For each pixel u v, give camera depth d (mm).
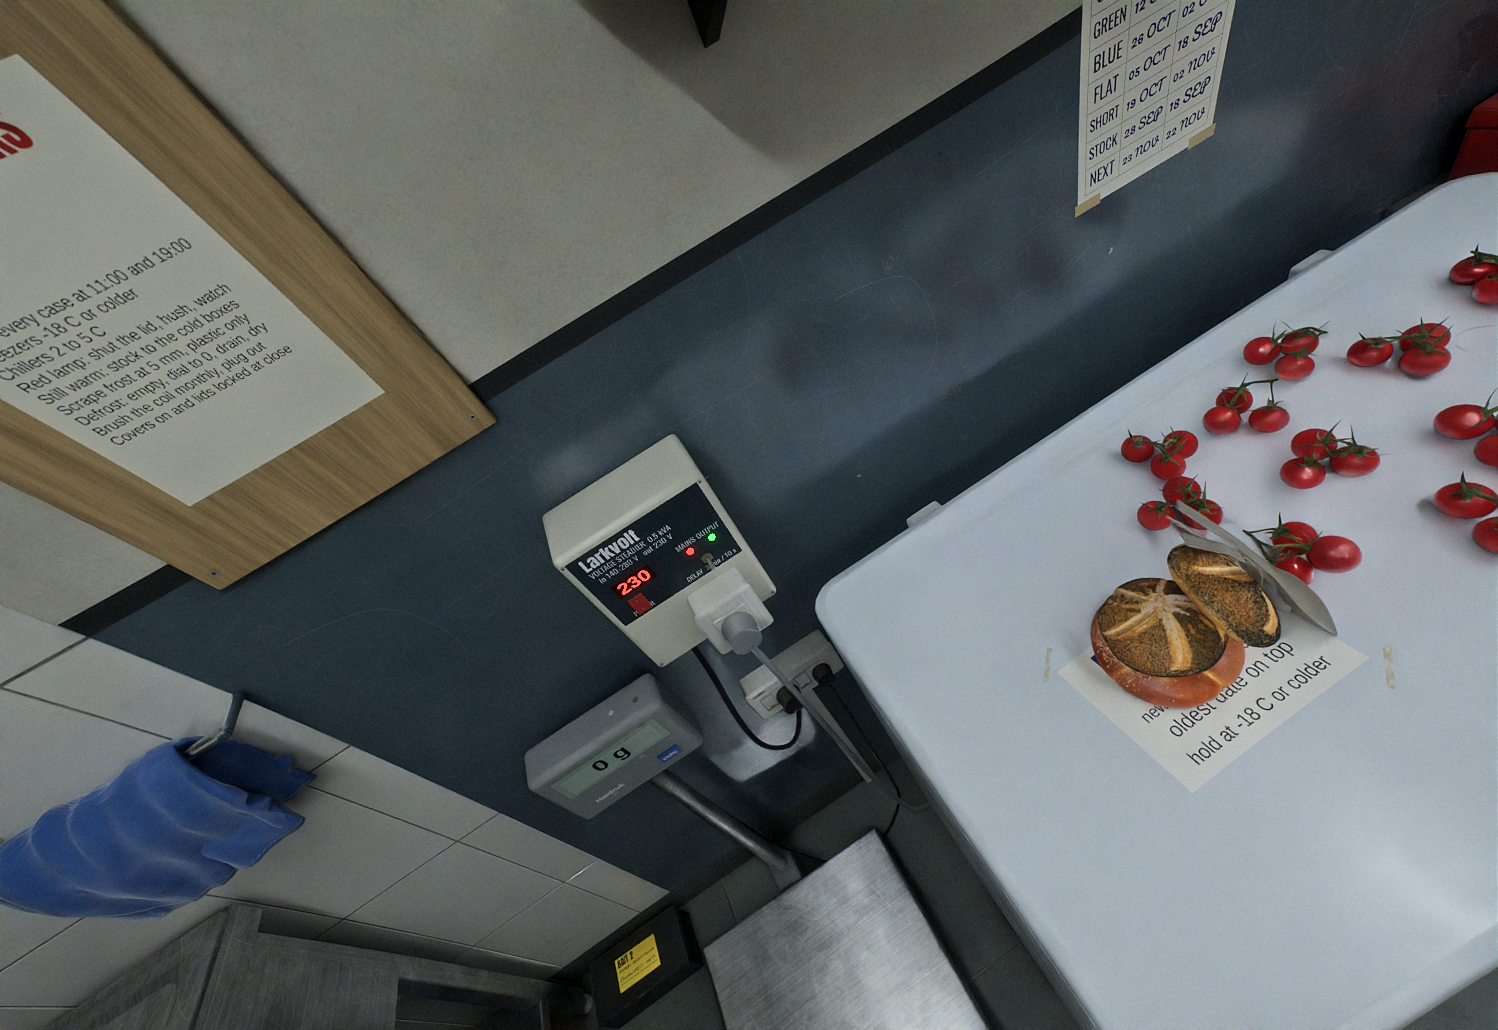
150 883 688
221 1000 786
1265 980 479
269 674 709
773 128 608
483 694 856
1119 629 611
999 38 651
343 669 744
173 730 701
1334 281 886
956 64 648
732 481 829
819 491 905
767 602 993
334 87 470
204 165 458
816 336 759
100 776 698
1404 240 890
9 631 586
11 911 747
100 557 579
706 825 1307
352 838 904
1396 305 824
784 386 780
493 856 1066
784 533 923
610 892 1295
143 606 617
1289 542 647
